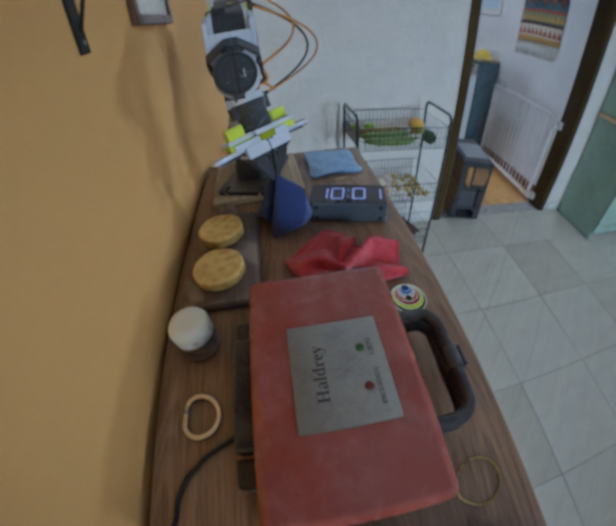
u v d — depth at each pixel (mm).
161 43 500
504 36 2007
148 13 406
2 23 139
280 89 1278
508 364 1248
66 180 249
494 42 2157
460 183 1792
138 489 278
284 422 259
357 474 223
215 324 450
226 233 546
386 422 253
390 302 349
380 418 255
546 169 1897
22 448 150
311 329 326
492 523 239
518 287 1564
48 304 213
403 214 1953
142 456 309
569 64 1497
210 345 397
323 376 288
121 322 334
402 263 519
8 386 154
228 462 310
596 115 1478
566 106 1539
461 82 1317
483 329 1394
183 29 644
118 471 255
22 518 127
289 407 269
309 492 215
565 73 1561
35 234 204
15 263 179
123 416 295
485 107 2515
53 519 152
